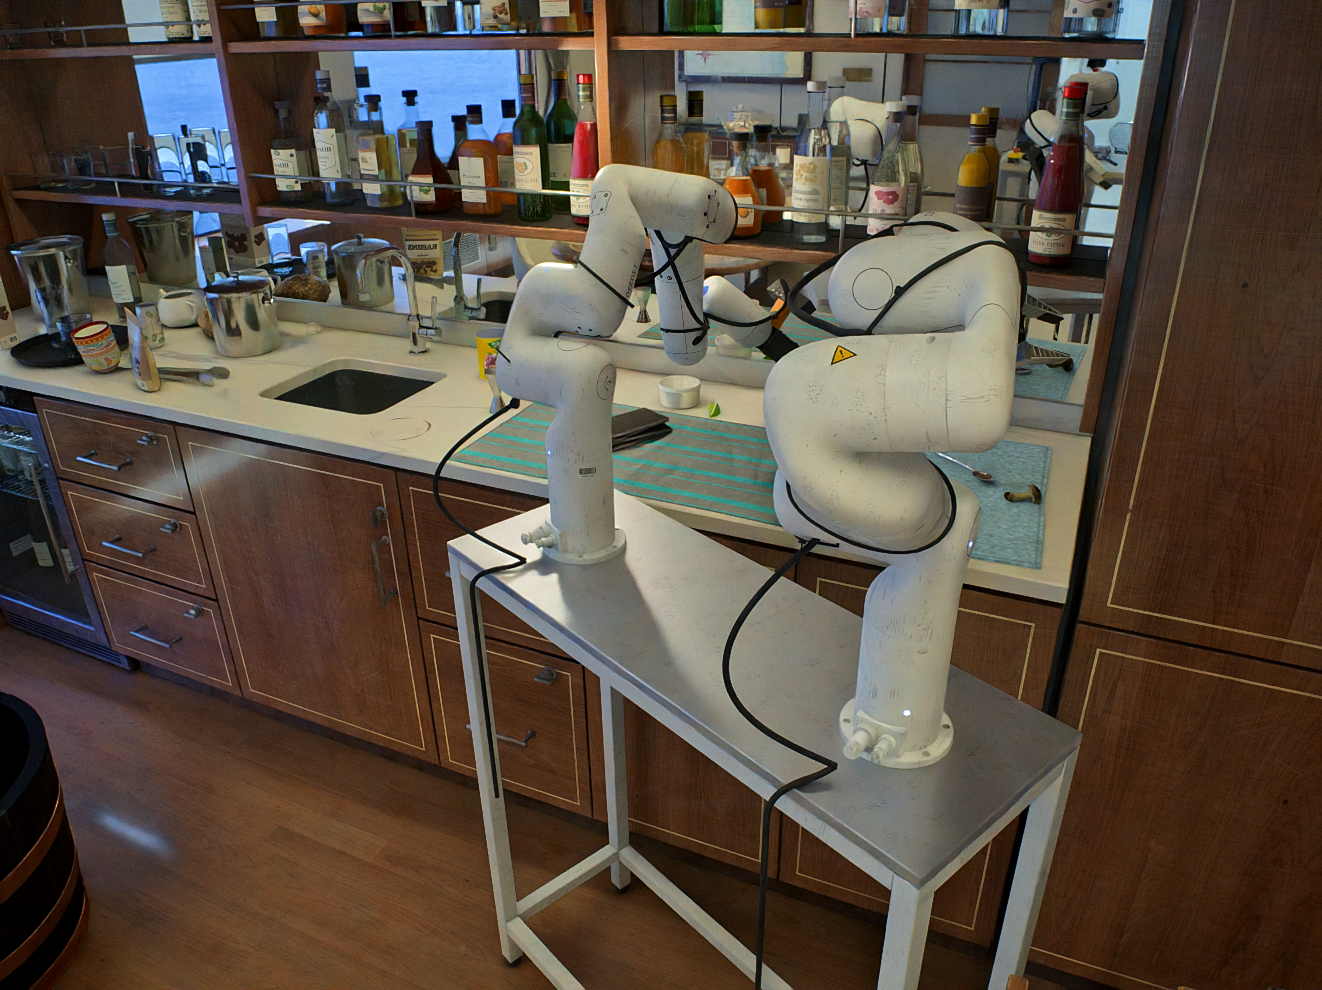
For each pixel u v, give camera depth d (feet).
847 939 6.435
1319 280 3.772
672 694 3.813
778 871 6.433
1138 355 4.176
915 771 3.412
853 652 4.046
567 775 6.857
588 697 6.443
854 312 2.501
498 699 6.824
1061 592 4.703
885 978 3.279
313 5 6.926
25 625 9.592
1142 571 4.560
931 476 2.535
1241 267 3.871
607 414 4.498
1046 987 6.072
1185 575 4.482
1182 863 5.114
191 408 6.893
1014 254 2.404
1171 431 4.248
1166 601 4.571
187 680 8.853
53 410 7.641
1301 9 3.437
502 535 4.967
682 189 4.540
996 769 3.413
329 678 7.551
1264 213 3.758
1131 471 4.392
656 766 6.450
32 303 8.843
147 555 7.911
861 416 2.240
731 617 4.287
